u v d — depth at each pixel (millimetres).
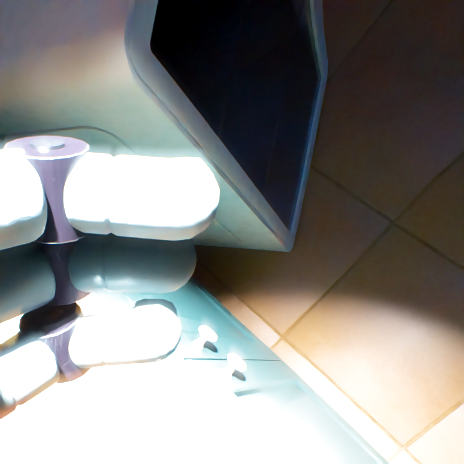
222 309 1067
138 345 83
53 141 66
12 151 61
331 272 1076
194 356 572
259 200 815
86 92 467
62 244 77
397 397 977
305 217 1119
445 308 933
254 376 707
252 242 1059
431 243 955
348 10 1089
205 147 581
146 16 417
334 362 1060
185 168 62
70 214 65
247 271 1200
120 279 79
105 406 353
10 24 492
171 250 77
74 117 538
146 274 78
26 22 476
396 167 1002
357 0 1081
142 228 66
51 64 457
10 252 74
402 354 977
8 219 60
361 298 1033
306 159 1069
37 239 69
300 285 1117
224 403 502
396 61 1020
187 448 309
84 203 64
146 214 64
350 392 1036
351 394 1034
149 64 438
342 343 1052
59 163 61
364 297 1030
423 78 989
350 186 1059
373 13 1059
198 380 503
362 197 1042
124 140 581
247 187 747
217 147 613
